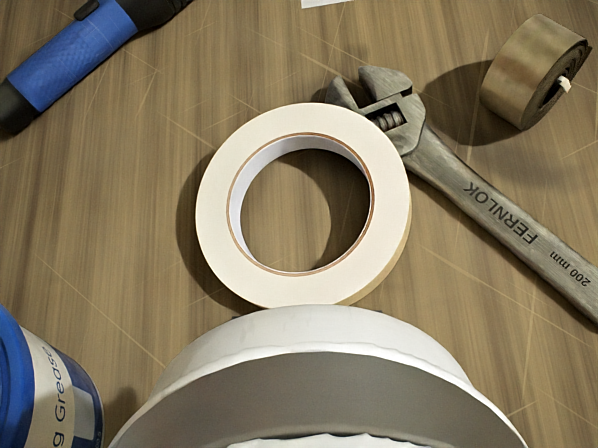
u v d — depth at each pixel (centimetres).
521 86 31.9
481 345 31.3
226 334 13.4
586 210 33.3
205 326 34.0
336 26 41.1
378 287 33.4
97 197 38.5
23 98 39.5
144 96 41.2
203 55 41.8
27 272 37.1
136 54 42.8
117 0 40.3
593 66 36.9
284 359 8.9
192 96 40.6
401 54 39.4
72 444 28.7
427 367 9.4
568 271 31.2
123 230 37.2
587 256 32.3
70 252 37.2
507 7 39.6
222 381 8.7
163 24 43.5
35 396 25.8
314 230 35.3
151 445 8.0
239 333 13.2
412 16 40.5
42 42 44.6
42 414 26.1
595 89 36.2
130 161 39.2
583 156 34.6
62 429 27.8
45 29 45.1
